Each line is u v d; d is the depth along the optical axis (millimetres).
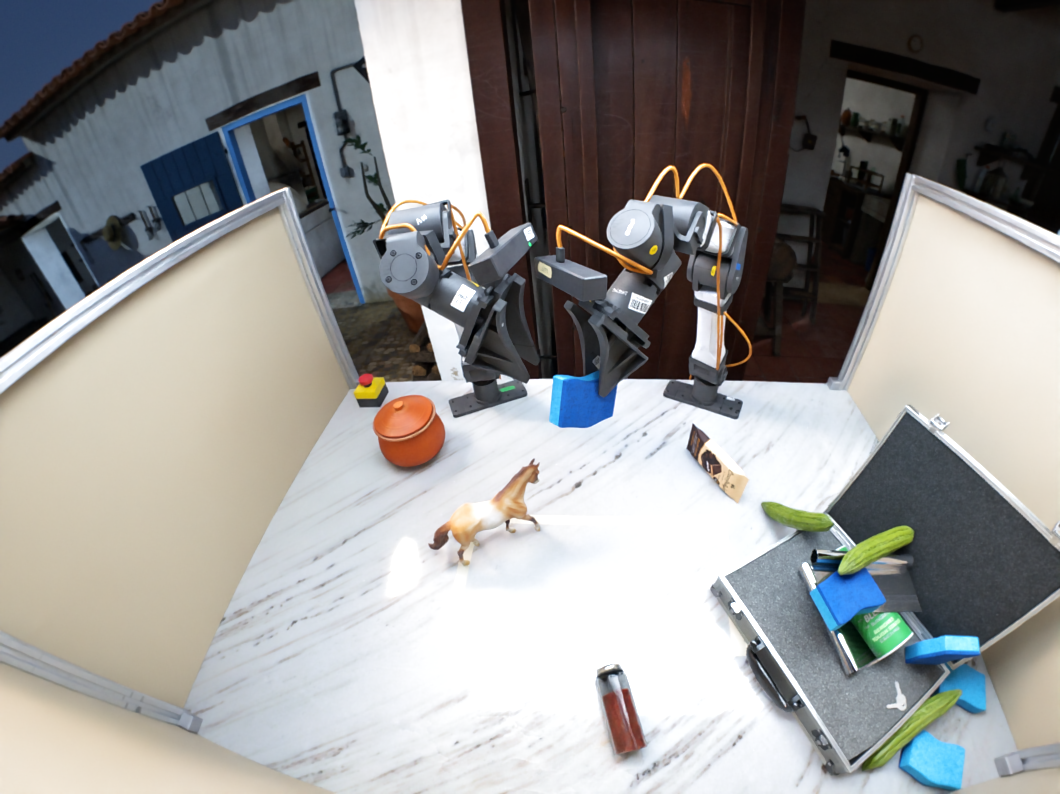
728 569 663
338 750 473
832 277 3667
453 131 1194
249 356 740
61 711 207
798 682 459
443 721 514
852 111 3819
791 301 3251
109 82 2016
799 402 963
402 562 724
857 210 3653
